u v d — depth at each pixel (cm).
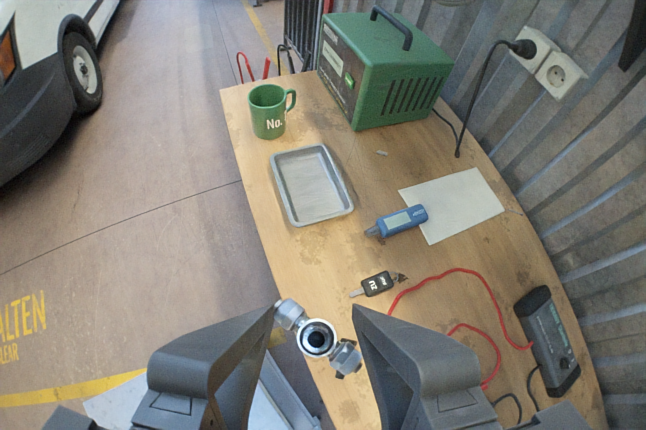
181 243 135.0
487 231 53.6
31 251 115.7
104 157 151.9
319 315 43.0
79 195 137.6
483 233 53.2
